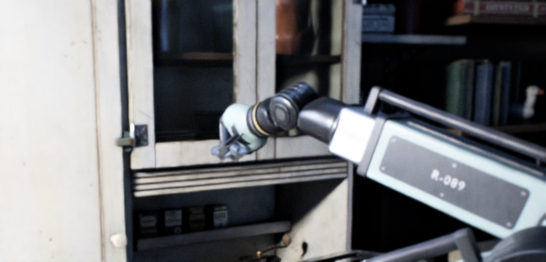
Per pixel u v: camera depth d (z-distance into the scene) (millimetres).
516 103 2464
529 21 2254
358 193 2458
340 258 1726
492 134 954
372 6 1942
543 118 2856
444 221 2572
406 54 2331
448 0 2238
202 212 1949
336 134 1074
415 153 988
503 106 2331
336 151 1078
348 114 1057
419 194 993
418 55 2360
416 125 1016
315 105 1104
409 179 998
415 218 2626
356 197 2456
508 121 2474
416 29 2129
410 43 2001
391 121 1011
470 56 2491
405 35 1975
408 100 1026
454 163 954
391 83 2339
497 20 2177
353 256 1758
